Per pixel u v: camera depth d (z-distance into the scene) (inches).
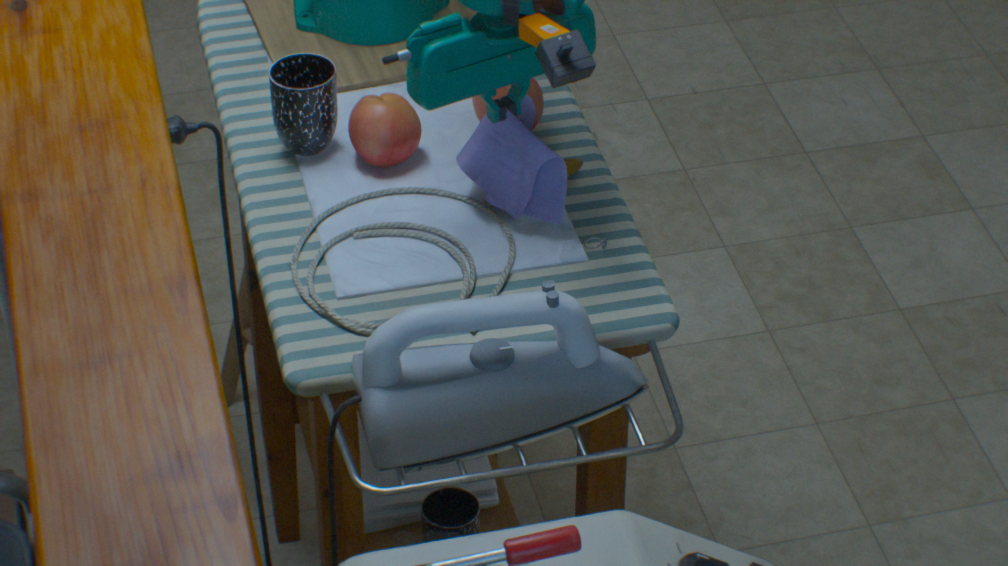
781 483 128.13
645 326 85.37
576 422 81.42
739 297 141.72
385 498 109.60
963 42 166.04
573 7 82.68
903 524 125.39
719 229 147.40
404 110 91.84
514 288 87.07
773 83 161.38
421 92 84.60
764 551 123.77
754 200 149.98
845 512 126.20
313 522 125.61
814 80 161.73
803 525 125.39
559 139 95.14
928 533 124.79
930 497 127.12
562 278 87.57
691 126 156.95
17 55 73.71
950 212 148.96
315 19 100.59
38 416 59.39
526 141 87.12
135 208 66.84
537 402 80.20
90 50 73.92
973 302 141.30
